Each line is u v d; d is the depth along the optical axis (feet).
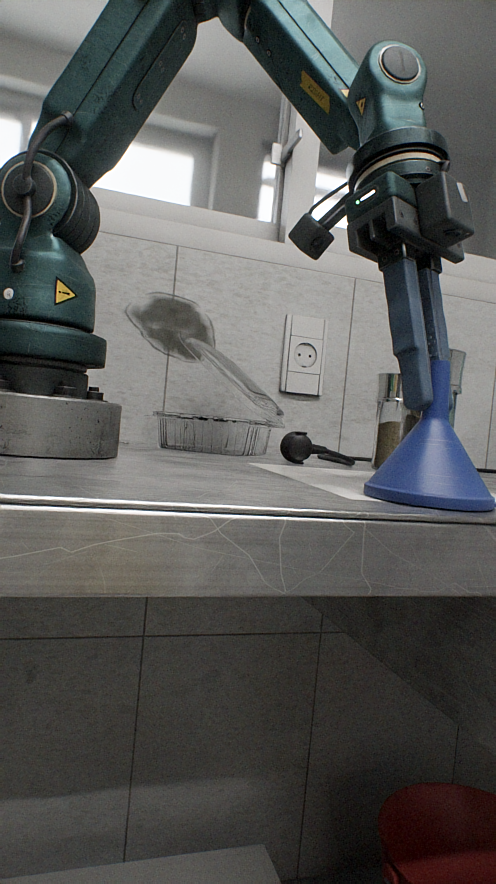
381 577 0.959
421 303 1.205
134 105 1.525
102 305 2.699
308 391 2.998
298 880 3.039
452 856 2.674
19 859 2.733
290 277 2.963
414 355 1.168
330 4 3.038
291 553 0.909
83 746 2.791
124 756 2.853
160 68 1.520
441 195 1.151
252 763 3.057
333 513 0.927
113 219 2.754
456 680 1.525
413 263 1.210
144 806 2.898
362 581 0.949
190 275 2.812
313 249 1.464
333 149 1.520
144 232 2.800
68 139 1.454
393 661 1.813
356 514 0.939
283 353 2.953
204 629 2.937
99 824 2.836
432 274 1.254
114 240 2.698
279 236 3.131
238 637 2.993
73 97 1.429
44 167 1.431
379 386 2.173
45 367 1.447
